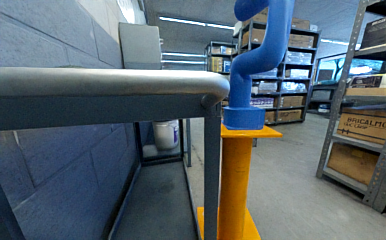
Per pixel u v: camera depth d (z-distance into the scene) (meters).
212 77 0.110
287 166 1.211
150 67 0.935
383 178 0.729
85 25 0.488
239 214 0.492
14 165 0.237
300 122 2.821
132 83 0.094
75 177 0.385
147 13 2.476
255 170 1.158
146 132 1.671
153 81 0.098
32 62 0.282
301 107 2.805
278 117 2.583
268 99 2.398
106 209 0.550
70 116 0.163
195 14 2.539
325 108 3.544
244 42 2.212
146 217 0.587
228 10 2.431
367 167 0.838
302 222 0.698
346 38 3.886
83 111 0.165
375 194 0.756
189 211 0.613
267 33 0.293
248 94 0.406
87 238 0.419
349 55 0.825
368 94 0.800
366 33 0.803
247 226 0.673
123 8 0.990
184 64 7.208
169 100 0.188
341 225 0.680
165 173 0.901
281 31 0.282
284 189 0.932
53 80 0.083
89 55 0.503
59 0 0.369
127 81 0.093
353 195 0.869
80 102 0.162
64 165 0.348
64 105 0.158
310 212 0.754
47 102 0.154
